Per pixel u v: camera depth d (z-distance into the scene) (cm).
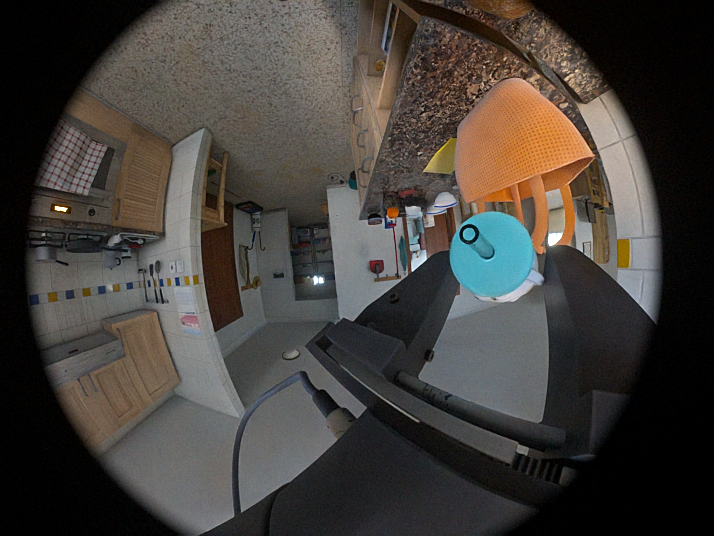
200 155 78.4
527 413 42.1
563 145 6.6
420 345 5.5
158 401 61.0
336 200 237.1
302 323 301.9
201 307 81.9
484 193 21.8
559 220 296.3
